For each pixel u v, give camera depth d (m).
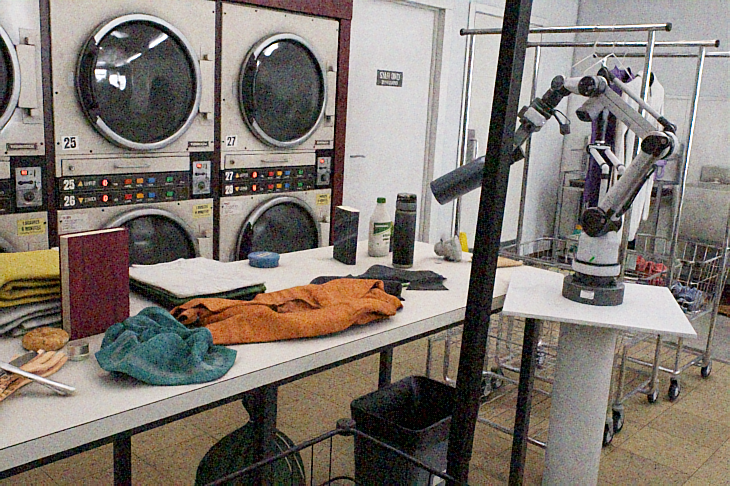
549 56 5.943
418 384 2.439
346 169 4.381
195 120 3.523
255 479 1.530
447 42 4.887
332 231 4.362
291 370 1.447
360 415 2.150
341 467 2.703
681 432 3.156
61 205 3.103
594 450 1.922
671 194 5.789
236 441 2.012
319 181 4.222
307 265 2.240
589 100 2.197
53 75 2.980
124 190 3.309
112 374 1.304
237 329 1.522
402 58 4.715
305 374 1.563
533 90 3.404
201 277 1.858
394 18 4.589
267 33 3.750
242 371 1.368
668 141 1.628
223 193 3.725
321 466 2.702
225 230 3.779
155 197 3.435
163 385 1.284
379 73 4.573
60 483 2.493
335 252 2.343
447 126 5.081
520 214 3.528
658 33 5.717
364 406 2.248
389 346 1.768
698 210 5.059
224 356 1.404
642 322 1.704
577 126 6.279
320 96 4.072
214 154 3.656
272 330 1.538
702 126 5.568
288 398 3.287
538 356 3.804
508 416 3.223
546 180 6.285
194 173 3.572
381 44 4.543
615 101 1.808
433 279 2.085
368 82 4.518
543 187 6.268
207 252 3.670
